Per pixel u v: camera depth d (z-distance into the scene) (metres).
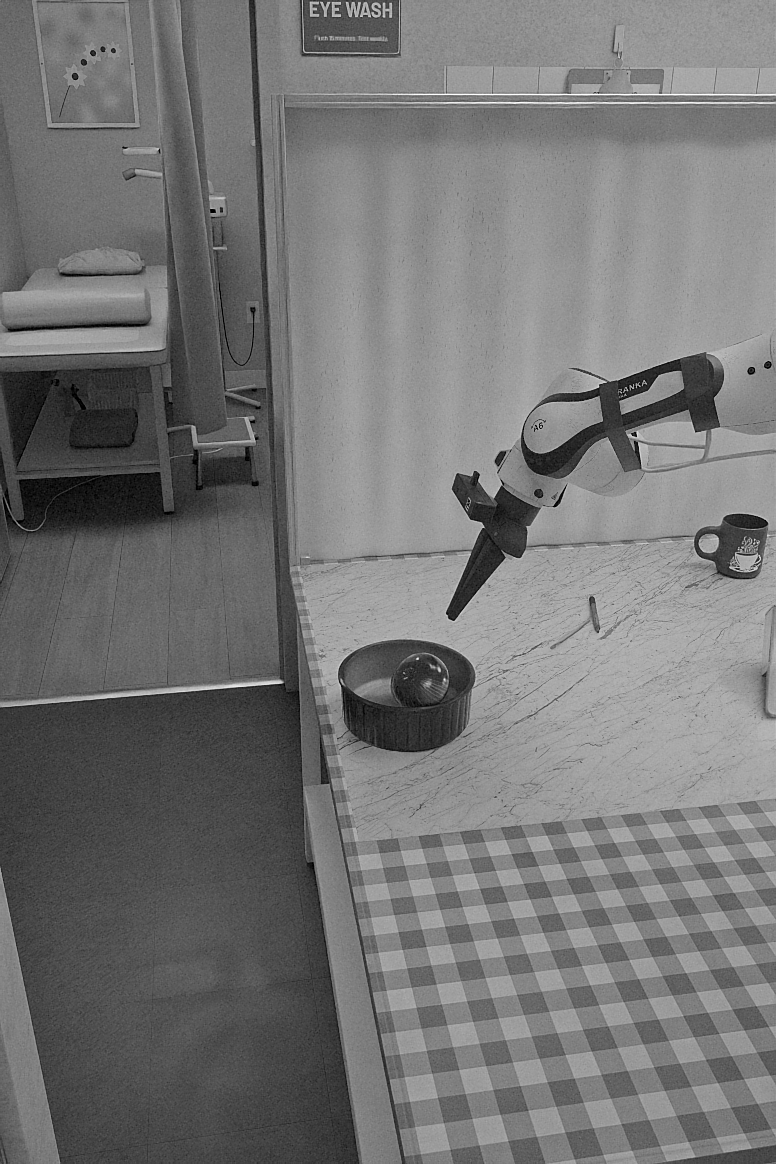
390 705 1.553
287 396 1.874
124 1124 1.755
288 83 2.311
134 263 5.047
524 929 1.164
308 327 1.846
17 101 5.046
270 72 2.286
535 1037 1.034
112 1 4.917
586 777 1.415
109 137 5.182
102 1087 1.819
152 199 5.339
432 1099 0.971
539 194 1.811
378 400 1.926
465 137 1.751
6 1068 0.497
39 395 5.496
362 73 2.327
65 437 4.364
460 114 1.733
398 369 1.906
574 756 1.459
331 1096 1.804
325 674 1.655
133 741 2.759
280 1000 1.991
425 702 1.431
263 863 2.335
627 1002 1.073
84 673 3.070
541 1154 0.922
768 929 1.166
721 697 1.598
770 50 2.453
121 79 5.074
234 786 2.587
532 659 1.700
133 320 4.051
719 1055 1.016
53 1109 1.780
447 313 1.875
